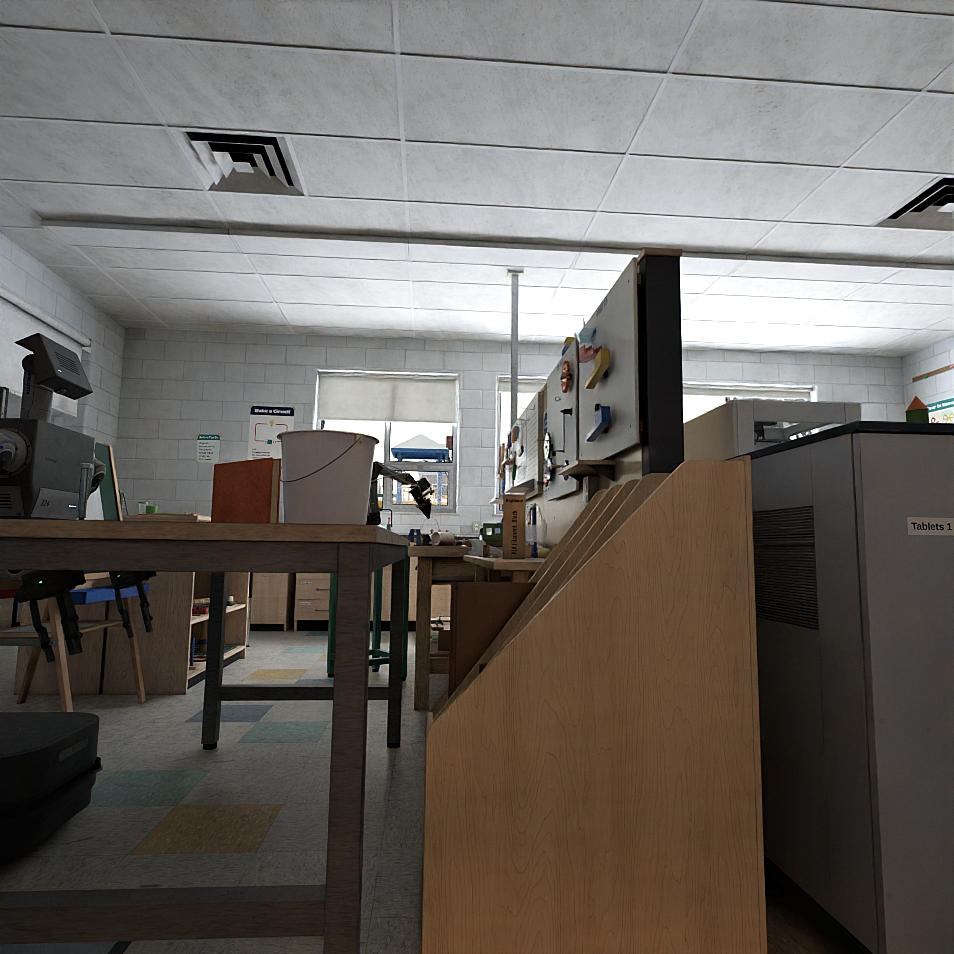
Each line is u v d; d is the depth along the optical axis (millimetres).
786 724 1317
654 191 3914
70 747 1681
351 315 6083
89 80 3043
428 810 1028
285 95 3125
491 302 5713
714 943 1040
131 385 6447
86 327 5775
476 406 6694
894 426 1121
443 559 3133
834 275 4949
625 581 1094
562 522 2866
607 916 1032
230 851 1605
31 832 1543
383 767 2234
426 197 4017
